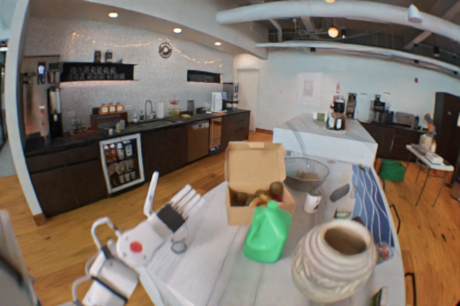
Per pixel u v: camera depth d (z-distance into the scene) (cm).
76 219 142.2
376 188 97.5
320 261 32.9
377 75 391.1
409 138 314.5
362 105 429.9
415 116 319.5
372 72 398.8
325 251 34.5
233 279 46.6
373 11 176.6
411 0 154.9
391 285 25.4
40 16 120.1
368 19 197.9
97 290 17.4
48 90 134.8
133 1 183.7
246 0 358.6
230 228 74.5
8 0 60.6
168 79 341.7
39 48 135.1
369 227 62.5
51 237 99.4
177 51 348.0
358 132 184.5
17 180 152.6
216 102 447.2
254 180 96.2
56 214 133.3
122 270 24.2
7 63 73.5
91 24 193.3
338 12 212.3
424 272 46.5
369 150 139.6
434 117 279.9
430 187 181.8
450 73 224.0
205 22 306.2
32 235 84.9
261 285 43.5
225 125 417.0
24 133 126.5
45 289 40.6
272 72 574.2
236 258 56.7
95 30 201.7
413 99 329.5
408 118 318.8
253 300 37.5
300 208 88.4
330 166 143.5
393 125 365.5
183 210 46.9
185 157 319.2
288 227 51.3
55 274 62.5
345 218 70.7
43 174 121.5
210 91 458.3
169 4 232.5
